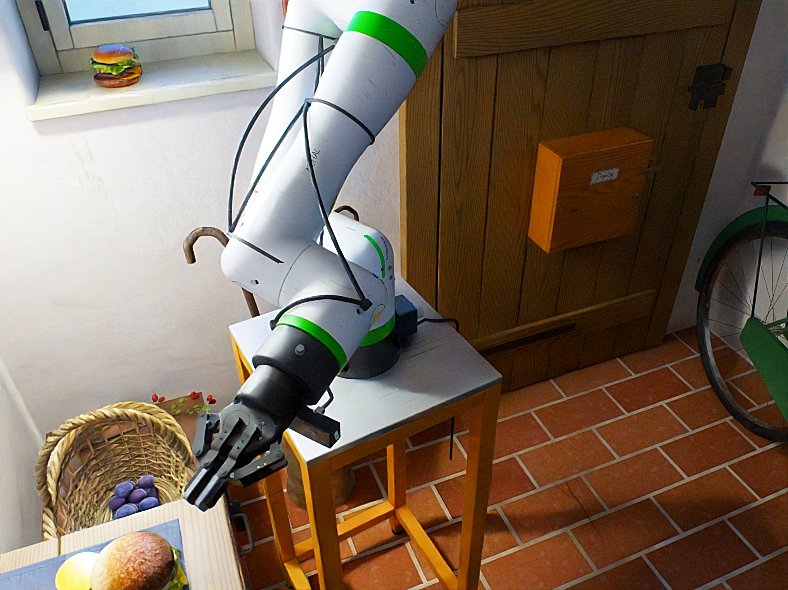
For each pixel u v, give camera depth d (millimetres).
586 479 2027
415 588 1746
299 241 866
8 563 882
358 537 1873
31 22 1389
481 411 1146
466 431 2196
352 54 871
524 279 2046
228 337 1798
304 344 785
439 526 1900
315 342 790
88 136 1373
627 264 2194
